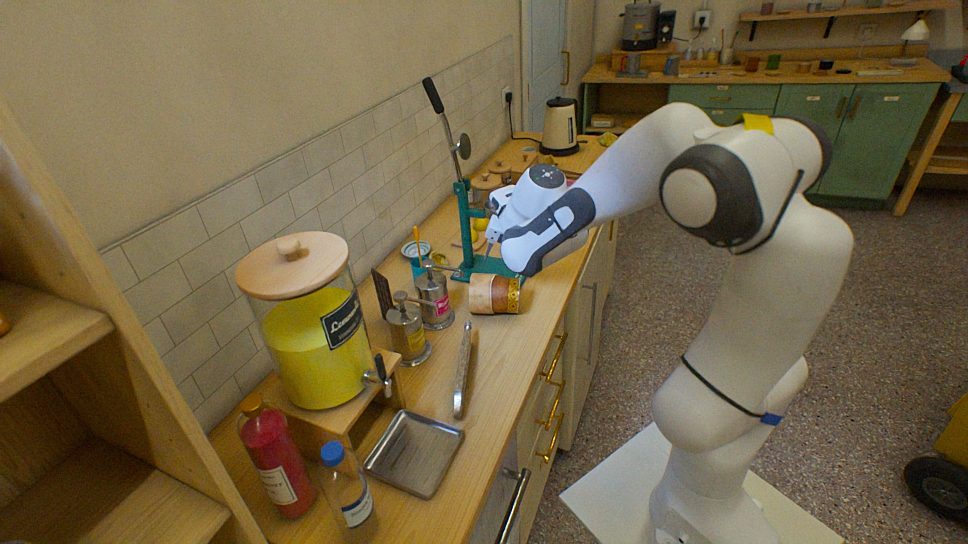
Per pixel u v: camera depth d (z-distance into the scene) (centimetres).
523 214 94.3
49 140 67.9
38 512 67.3
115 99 74.6
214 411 100.4
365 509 74.0
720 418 61.8
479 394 101.9
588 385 206.2
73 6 68.1
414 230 126.3
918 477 159.7
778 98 303.1
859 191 310.9
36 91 65.8
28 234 44.9
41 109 66.6
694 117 59.6
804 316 53.7
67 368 63.8
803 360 69.4
